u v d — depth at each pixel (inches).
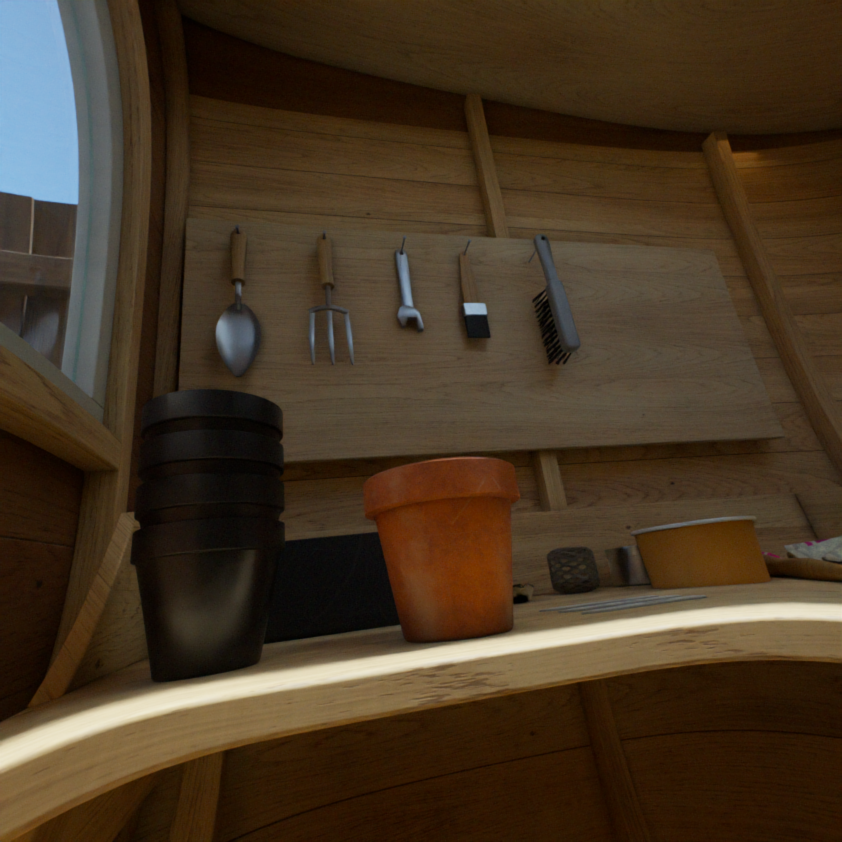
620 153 53.47
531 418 37.25
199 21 46.20
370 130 46.76
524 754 31.08
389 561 14.36
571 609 17.52
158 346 33.66
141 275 26.37
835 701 36.87
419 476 13.49
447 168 47.23
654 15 47.09
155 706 9.06
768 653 11.66
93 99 26.89
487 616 13.14
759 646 11.67
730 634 11.62
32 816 8.29
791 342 46.92
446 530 13.36
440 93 50.69
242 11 45.28
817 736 35.76
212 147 42.08
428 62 48.45
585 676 10.56
